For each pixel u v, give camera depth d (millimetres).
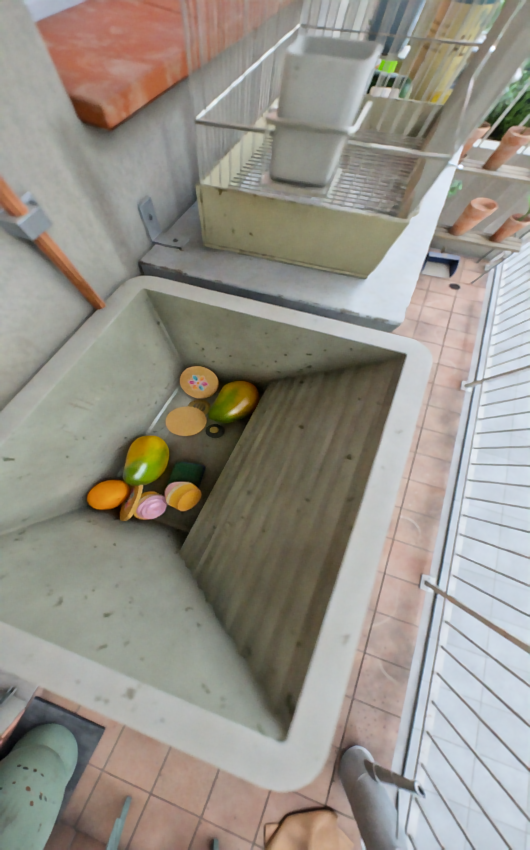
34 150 142
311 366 294
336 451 216
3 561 193
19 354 192
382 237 201
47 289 187
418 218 281
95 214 193
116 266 237
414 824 588
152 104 192
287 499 226
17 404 194
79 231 188
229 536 255
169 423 437
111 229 212
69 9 175
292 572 181
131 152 195
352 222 196
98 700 131
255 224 221
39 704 718
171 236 263
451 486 974
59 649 139
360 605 147
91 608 174
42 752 629
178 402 461
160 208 252
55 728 690
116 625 167
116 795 662
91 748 686
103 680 134
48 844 605
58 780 602
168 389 436
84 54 157
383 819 561
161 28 178
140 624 174
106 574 217
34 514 259
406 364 209
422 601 825
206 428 431
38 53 125
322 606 153
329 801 661
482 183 1146
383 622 803
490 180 1129
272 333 249
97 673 135
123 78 152
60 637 146
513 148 924
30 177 146
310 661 139
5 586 170
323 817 640
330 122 126
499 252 1371
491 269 1264
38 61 126
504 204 1194
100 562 231
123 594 199
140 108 165
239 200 204
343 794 666
